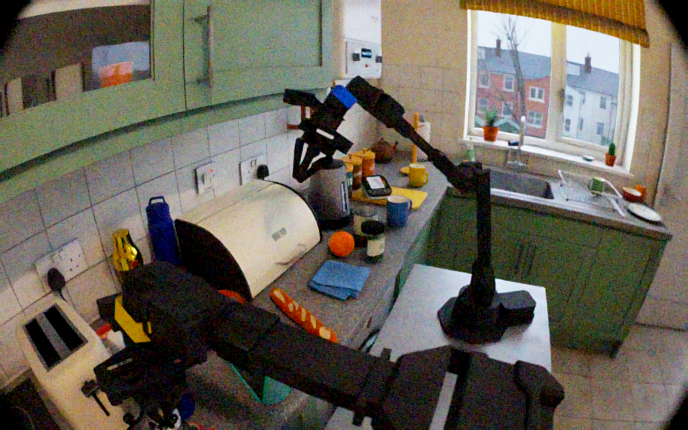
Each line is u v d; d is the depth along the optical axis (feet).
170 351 0.787
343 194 4.061
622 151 5.743
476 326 2.794
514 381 0.680
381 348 2.743
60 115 1.171
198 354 0.791
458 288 3.483
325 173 3.895
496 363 0.733
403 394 0.661
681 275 4.995
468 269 6.078
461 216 5.752
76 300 2.229
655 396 3.877
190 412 1.705
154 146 2.812
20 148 0.999
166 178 3.025
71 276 2.151
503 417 0.590
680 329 5.239
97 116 1.379
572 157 6.146
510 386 0.667
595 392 4.534
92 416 1.267
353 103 2.063
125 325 0.948
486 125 7.020
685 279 4.944
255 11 2.260
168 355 1.188
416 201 4.754
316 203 4.043
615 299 4.834
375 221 3.427
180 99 1.871
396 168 6.427
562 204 4.870
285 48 2.715
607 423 3.819
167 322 0.753
